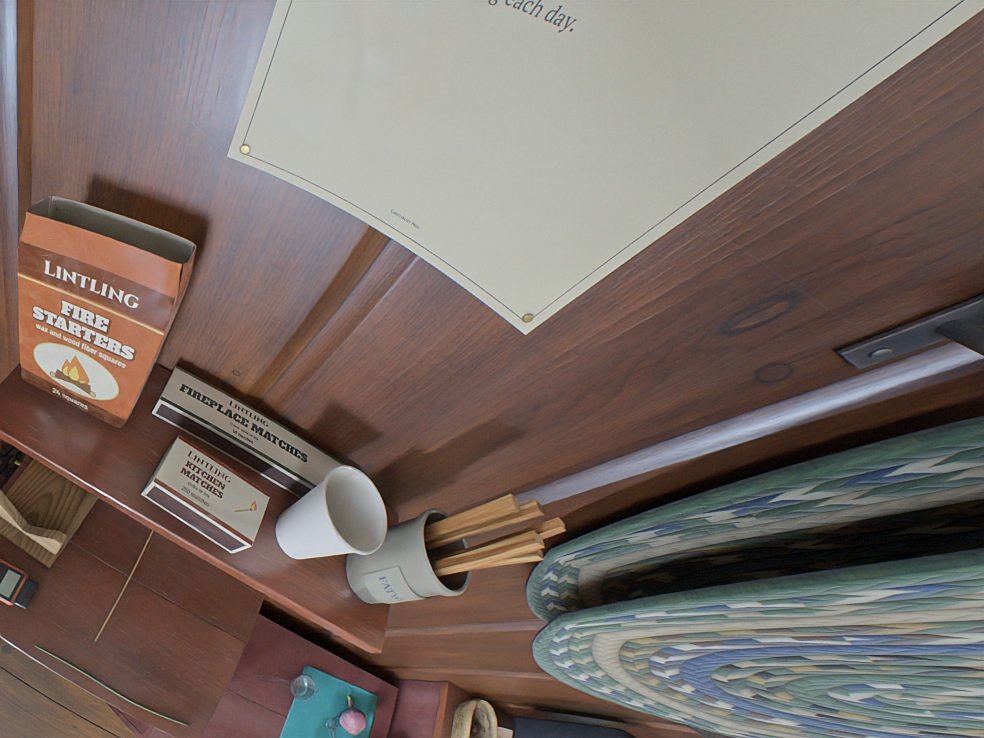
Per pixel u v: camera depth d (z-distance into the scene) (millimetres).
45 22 186
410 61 87
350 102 125
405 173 132
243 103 170
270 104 158
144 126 227
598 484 121
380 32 86
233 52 145
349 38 98
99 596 569
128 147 251
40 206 251
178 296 224
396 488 309
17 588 551
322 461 333
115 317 266
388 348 227
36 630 539
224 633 524
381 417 273
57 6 171
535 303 112
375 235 179
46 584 581
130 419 394
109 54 189
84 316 284
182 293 232
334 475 269
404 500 309
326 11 94
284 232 227
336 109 133
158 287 223
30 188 345
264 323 303
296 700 618
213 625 533
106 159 271
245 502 302
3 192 369
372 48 95
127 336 275
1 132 302
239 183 221
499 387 163
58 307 292
